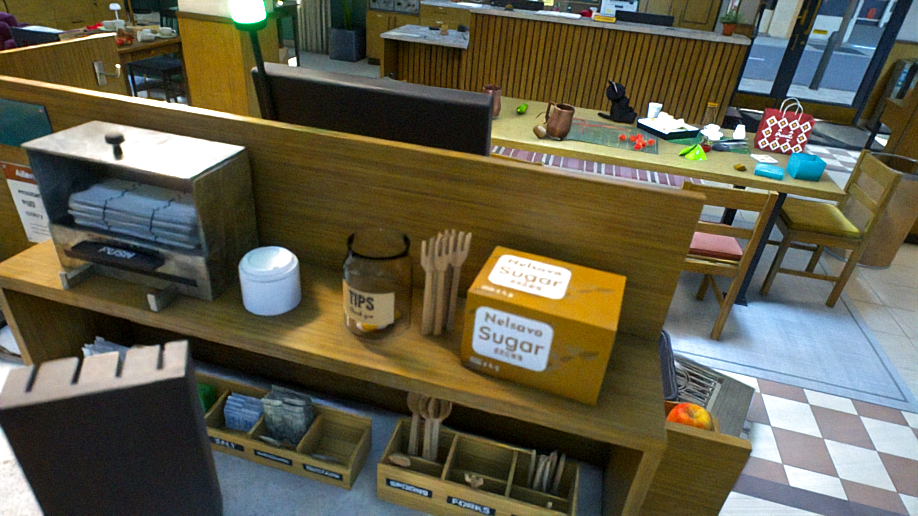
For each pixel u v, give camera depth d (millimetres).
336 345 742
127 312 785
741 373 2586
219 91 3503
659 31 4826
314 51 8042
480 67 5419
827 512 1963
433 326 777
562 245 775
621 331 817
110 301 785
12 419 451
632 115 3309
